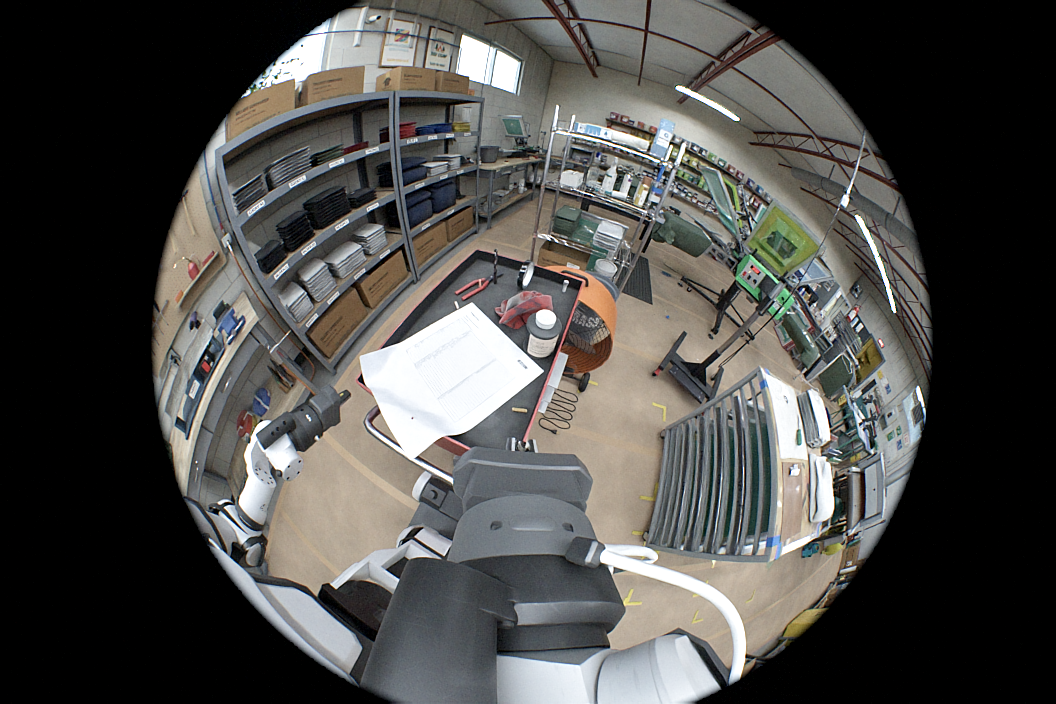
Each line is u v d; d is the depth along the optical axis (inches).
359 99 16.19
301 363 47.10
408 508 35.24
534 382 22.50
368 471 37.46
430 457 43.88
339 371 50.32
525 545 2.66
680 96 75.20
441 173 62.05
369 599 4.60
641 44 30.05
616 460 50.24
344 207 34.83
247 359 17.40
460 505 33.36
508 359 23.62
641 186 45.72
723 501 23.37
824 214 64.93
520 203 143.90
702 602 20.99
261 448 5.82
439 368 21.59
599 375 65.16
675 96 77.23
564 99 110.79
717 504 24.79
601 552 2.31
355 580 6.00
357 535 26.54
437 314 25.82
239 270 16.26
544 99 113.11
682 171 119.44
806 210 79.47
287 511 19.99
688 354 77.08
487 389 21.17
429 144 61.93
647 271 109.08
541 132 133.04
